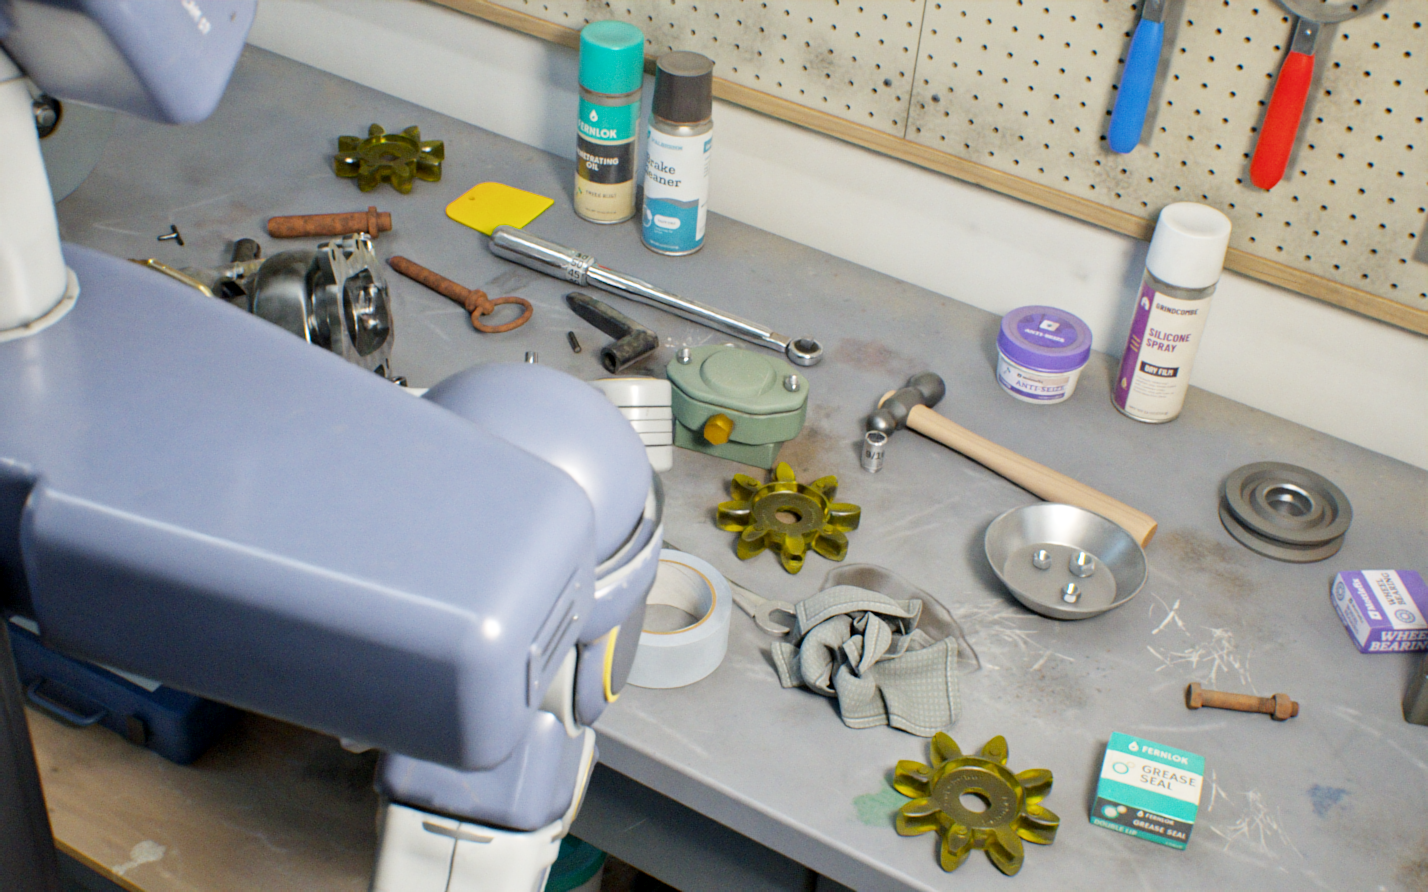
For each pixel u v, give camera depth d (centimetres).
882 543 153.9
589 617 75.3
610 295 180.9
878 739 136.1
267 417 69.4
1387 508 162.4
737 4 179.1
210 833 206.7
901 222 185.2
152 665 67.0
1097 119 165.5
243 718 220.8
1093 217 170.1
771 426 157.4
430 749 64.8
